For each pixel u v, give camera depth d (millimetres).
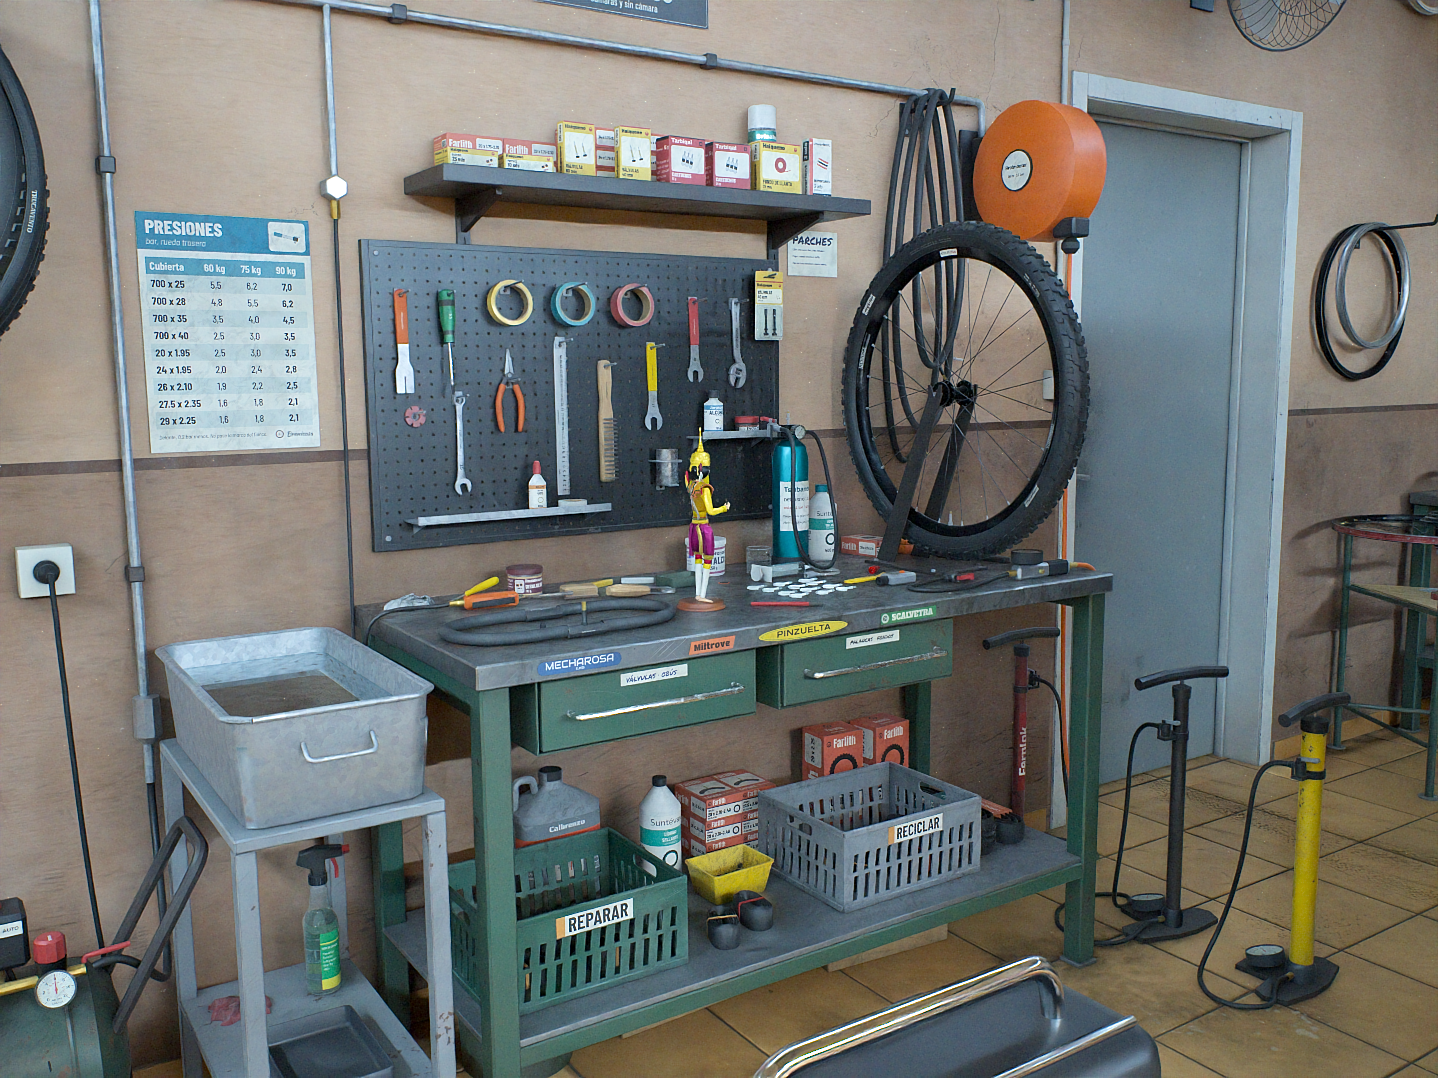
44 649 2147
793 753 3092
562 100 2567
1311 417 4175
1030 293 2490
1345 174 4133
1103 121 3682
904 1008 548
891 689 3251
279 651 2308
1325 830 3630
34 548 2084
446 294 2427
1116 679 4003
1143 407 3933
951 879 2658
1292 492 4160
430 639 2103
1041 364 3431
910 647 2411
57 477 2130
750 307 2857
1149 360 3925
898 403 3160
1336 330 4201
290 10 2257
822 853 2545
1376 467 4430
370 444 2405
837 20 2928
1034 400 3431
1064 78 3336
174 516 2240
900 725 3059
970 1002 567
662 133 2704
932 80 3108
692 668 2134
